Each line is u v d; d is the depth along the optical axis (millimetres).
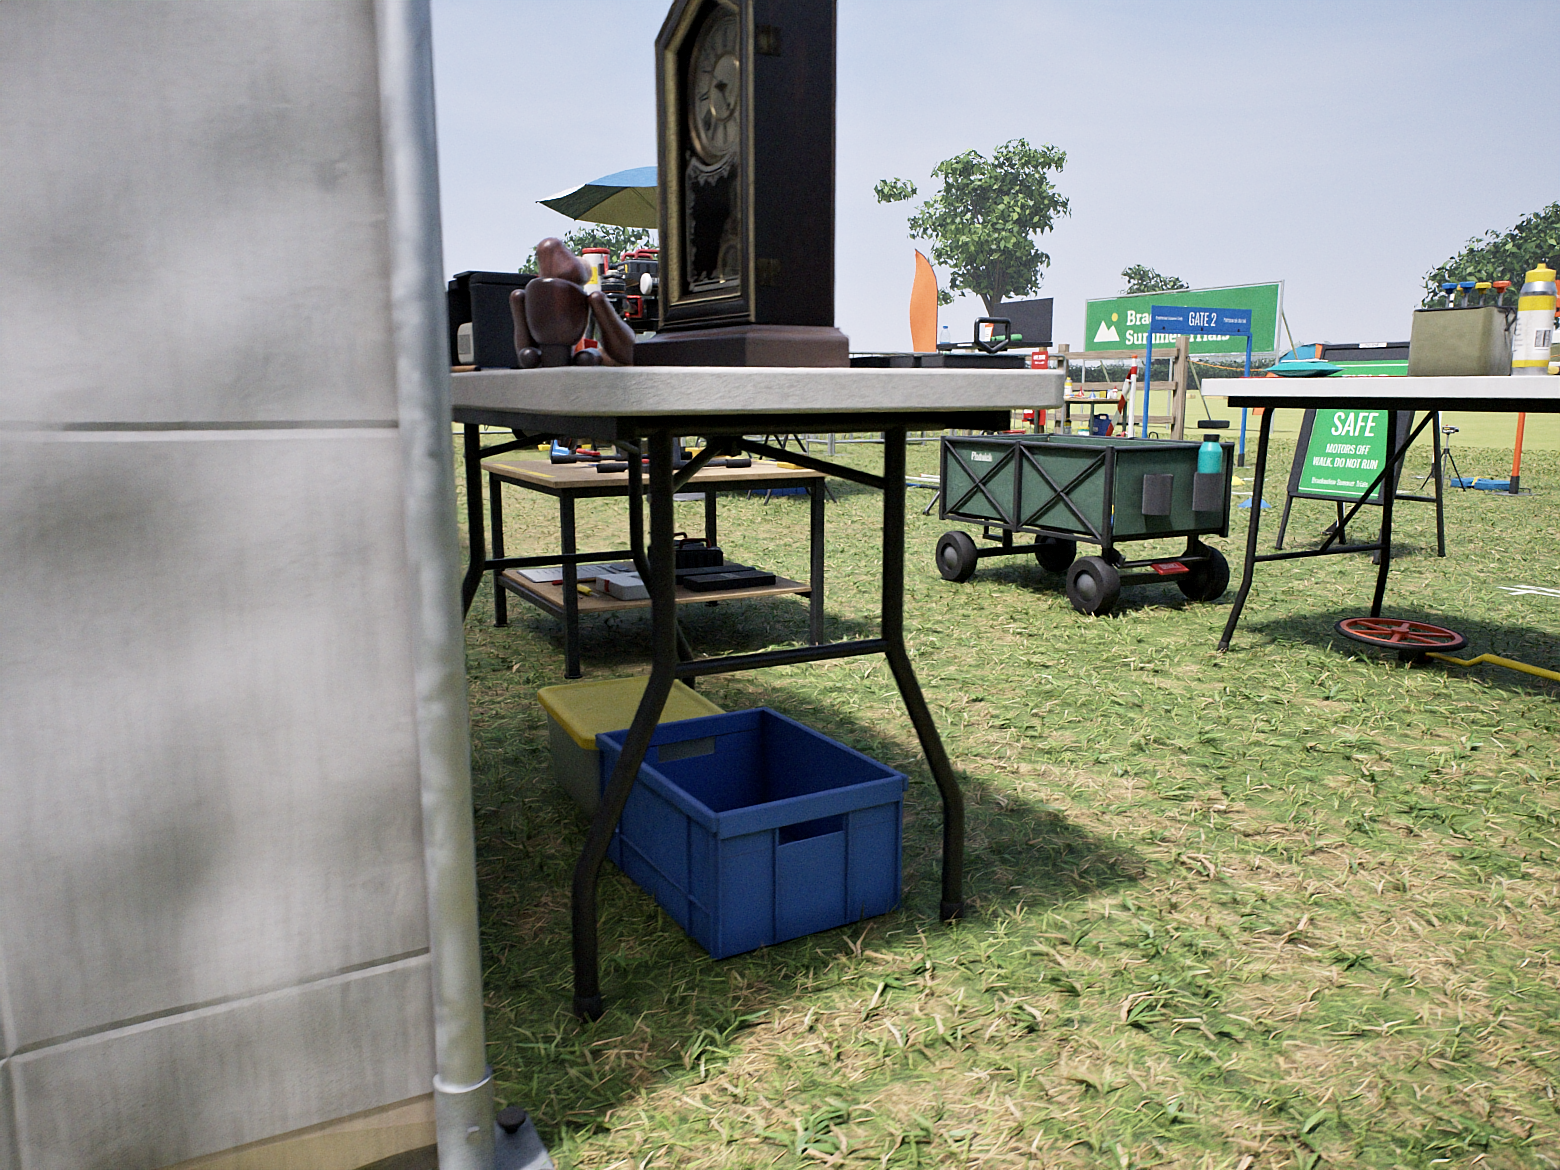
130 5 799
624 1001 1359
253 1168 967
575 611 2841
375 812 966
